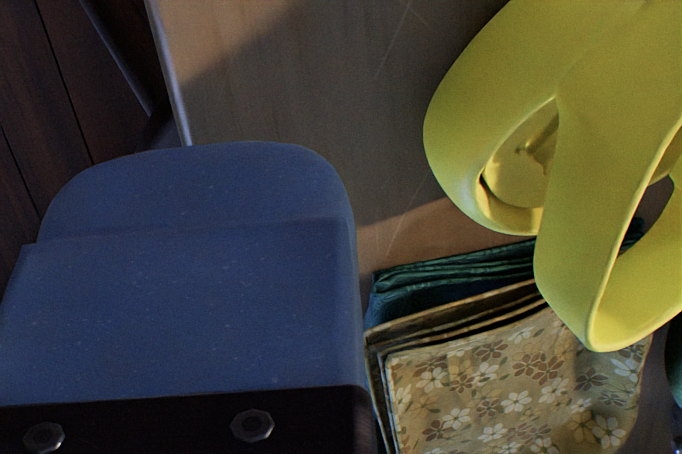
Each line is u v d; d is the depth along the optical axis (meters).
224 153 0.153
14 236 1.507
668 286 0.395
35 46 1.288
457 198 0.419
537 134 0.412
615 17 0.361
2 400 0.124
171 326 0.128
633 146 0.353
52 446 0.116
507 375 0.520
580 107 0.365
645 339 0.505
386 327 0.489
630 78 0.355
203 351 0.124
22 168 1.421
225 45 0.390
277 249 0.134
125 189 0.152
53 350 0.128
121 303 0.132
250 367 0.121
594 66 0.364
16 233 1.503
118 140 1.418
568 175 0.370
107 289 0.134
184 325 0.128
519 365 0.516
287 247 0.134
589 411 0.571
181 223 0.144
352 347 0.121
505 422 0.552
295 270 0.131
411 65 0.414
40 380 0.125
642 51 0.353
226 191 0.147
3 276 1.560
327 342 0.122
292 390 0.116
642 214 0.507
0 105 1.340
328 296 0.127
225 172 0.150
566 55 0.371
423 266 0.498
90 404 0.120
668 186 0.496
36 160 1.415
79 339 0.129
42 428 0.118
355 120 0.429
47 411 0.120
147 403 0.118
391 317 0.504
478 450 0.575
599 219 0.362
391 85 0.419
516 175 0.425
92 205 0.150
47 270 0.139
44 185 1.449
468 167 0.402
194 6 0.376
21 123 1.367
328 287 0.128
